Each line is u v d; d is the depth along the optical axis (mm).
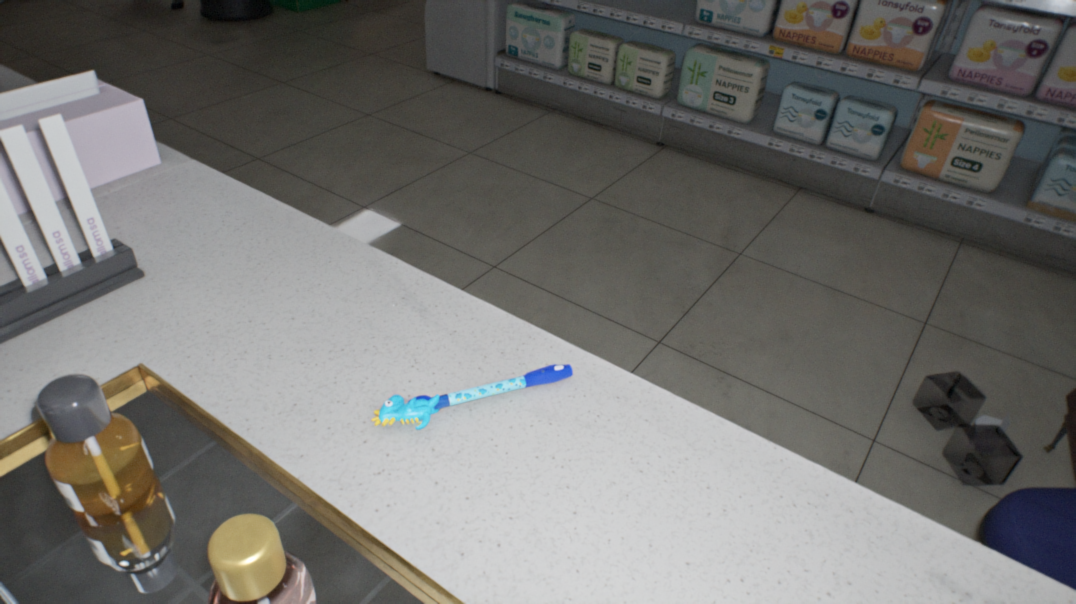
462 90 3523
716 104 2864
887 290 2292
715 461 491
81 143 726
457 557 423
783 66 3077
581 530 442
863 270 2380
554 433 505
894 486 1650
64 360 542
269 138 2984
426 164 2858
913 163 2532
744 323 2118
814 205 2731
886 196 2642
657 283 2264
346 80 3559
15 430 485
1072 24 2190
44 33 3918
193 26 4137
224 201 743
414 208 2573
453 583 409
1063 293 2325
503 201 2644
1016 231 2441
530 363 563
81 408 375
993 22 2269
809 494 472
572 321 2088
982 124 2354
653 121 3069
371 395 527
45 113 720
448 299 625
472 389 521
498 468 478
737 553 434
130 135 764
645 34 3383
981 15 2281
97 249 608
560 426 511
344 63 3755
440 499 455
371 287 634
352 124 3136
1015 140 2322
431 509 449
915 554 439
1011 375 1984
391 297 624
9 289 564
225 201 743
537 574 416
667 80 2983
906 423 1815
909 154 2527
